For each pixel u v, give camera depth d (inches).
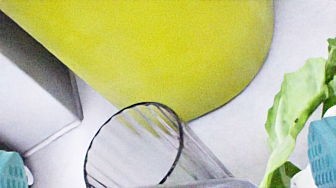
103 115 20.61
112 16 14.55
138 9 14.52
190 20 15.30
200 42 15.92
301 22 18.02
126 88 16.95
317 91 12.08
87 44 15.32
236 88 17.69
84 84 21.77
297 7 18.34
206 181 2.25
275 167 9.98
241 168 16.93
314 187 9.08
